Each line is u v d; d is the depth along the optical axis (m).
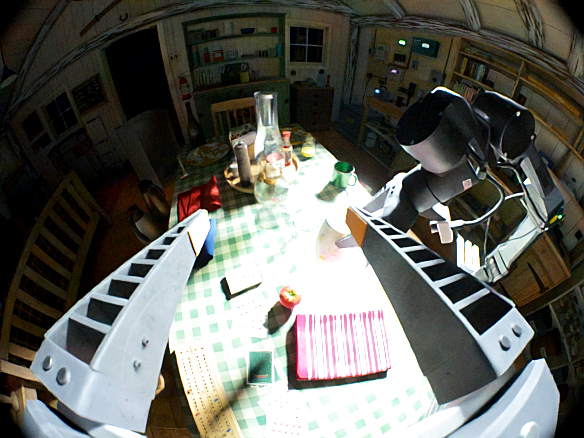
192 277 0.473
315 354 0.343
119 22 0.807
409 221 0.182
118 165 2.230
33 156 1.056
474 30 0.537
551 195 0.096
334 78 2.552
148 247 0.062
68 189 0.891
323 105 2.519
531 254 0.614
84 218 1.112
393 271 0.063
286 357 0.349
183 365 0.299
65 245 0.847
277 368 0.330
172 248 0.063
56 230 0.754
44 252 0.551
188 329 0.376
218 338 0.370
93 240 1.361
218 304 0.428
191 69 1.672
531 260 0.611
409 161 1.941
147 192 0.844
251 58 1.832
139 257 0.056
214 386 0.278
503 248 0.280
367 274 0.487
